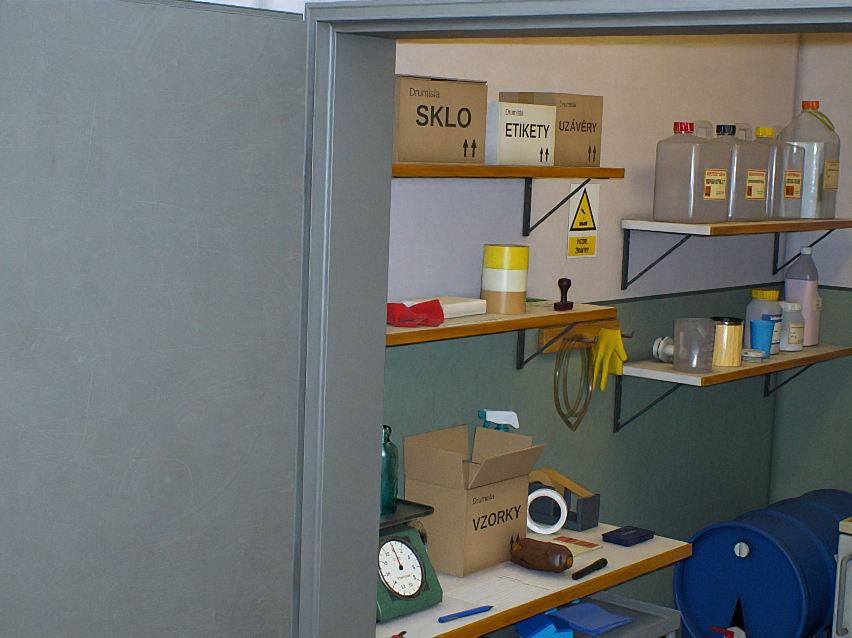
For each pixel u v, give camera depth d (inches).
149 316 83.37
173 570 86.67
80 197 79.08
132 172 81.43
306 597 96.55
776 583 158.52
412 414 130.08
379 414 99.32
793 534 160.69
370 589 100.51
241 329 88.59
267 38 87.66
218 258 86.67
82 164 78.95
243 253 88.07
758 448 182.28
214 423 87.81
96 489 81.92
